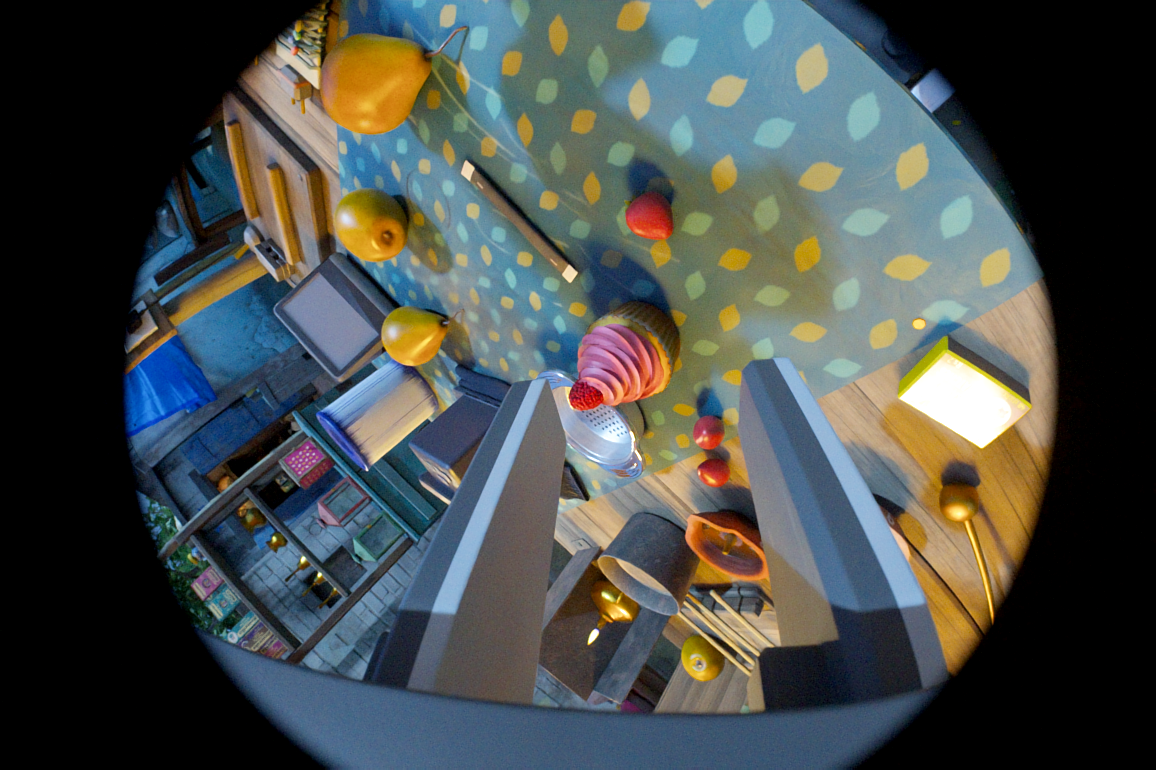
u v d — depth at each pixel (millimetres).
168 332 639
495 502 57
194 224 1899
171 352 2642
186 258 1916
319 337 454
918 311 174
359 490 1643
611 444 384
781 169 173
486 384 459
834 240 178
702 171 194
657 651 3339
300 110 356
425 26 224
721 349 254
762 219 192
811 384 232
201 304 717
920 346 182
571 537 644
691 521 342
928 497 227
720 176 191
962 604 263
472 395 483
